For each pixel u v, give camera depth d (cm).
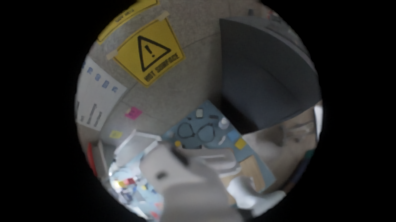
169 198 5.1
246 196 19.2
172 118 59.7
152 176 7.7
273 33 12.2
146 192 44.3
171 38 21.4
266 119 40.5
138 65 21.5
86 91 10.5
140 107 34.6
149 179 7.7
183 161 9.2
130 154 56.3
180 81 39.7
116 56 14.0
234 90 54.0
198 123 61.0
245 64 30.8
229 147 50.7
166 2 9.5
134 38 14.1
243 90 45.3
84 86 9.0
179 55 28.7
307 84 9.9
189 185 6.7
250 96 42.9
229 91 60.9
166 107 47.2
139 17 9.7
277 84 22.3
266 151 97.8
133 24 10.4
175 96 45.4
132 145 49.8
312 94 9.0
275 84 23.2
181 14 15.5
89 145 15.0
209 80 53.5
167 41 21.5
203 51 33.5
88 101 12.7
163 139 61.7
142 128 45.5
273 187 64.0
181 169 7.8
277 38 11.1
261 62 23.0
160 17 13.3
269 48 16.1
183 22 18.5
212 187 6.6
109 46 10.1
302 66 9.0
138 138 49.4
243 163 43.3
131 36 13.0
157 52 22.6
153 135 56.3
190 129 60.6
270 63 19.8
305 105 13.3
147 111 39.4
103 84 15.6
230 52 32.7
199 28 23.1
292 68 12.9
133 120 36.4
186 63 33.8
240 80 41.7
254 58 24.5
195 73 41.7
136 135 45.8
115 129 30.4
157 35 17.9
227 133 54.4
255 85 34.1
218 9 17.7
